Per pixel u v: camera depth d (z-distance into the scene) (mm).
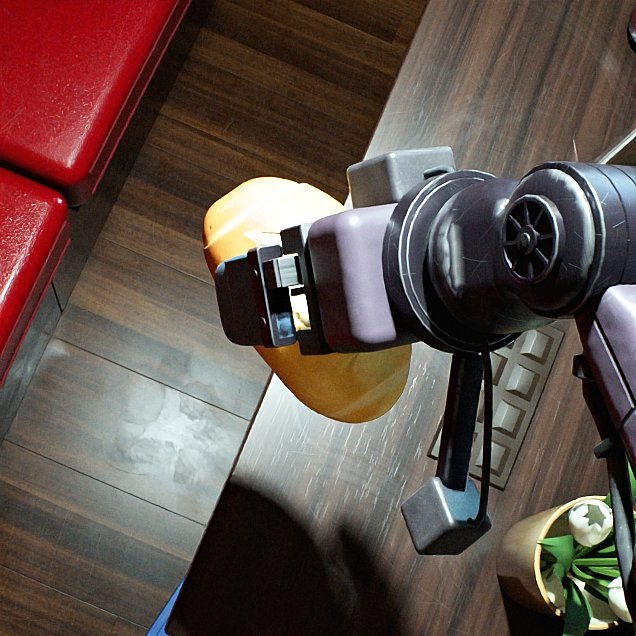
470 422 402
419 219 385
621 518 315
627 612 502
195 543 1745
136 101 1229
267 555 727
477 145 818
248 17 1963
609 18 863
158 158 1877
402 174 410
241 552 725
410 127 812
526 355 782
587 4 863
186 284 1836
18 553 1697
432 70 826
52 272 1174
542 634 744
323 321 410
